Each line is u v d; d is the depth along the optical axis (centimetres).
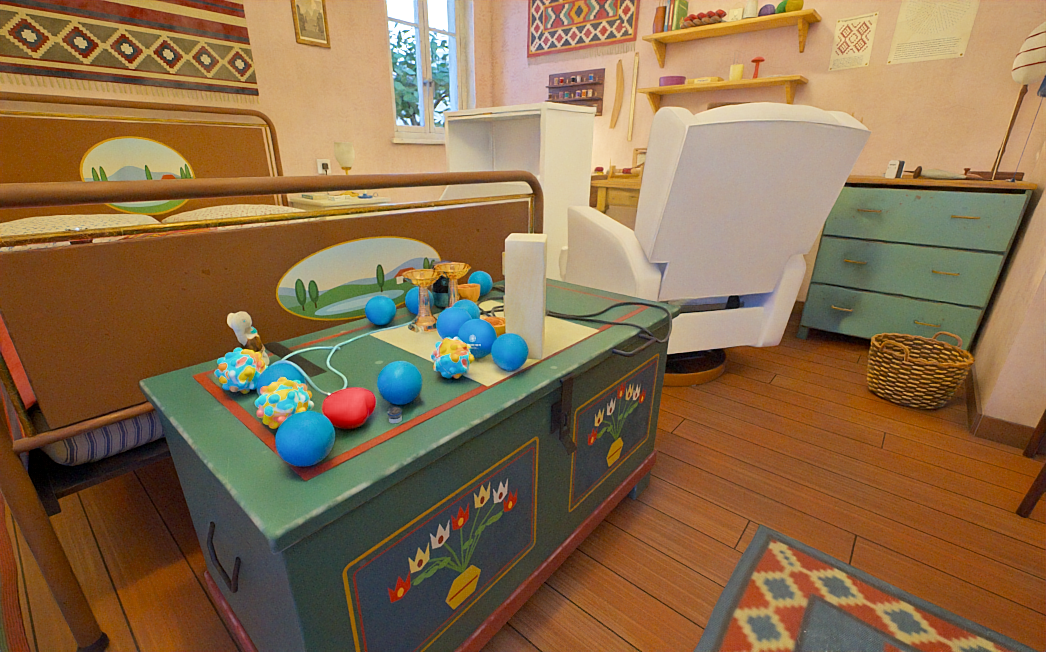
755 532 116.0
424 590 65.7
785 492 129.9
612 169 269.4
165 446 91.7
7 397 98.3
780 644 88.9
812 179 149.4
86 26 200.5
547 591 99.7
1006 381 149.3
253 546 55.2
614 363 95.0
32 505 73.7
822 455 146.3
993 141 208.0
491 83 379.9
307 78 273.4
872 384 184.8
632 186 258.4
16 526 115.3
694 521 119.2
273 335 97.0
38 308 69.4
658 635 90.8
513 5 348.0
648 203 149.1
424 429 61.2
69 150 201.8
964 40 205.3
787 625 92.5
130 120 214.8
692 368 205.2
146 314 79.6
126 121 218.3
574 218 197.7
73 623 81.9
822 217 160.9
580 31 318.6
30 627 91.0
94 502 123.4
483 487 70.4
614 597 98.5
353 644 57.6
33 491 73.9
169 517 118.6
